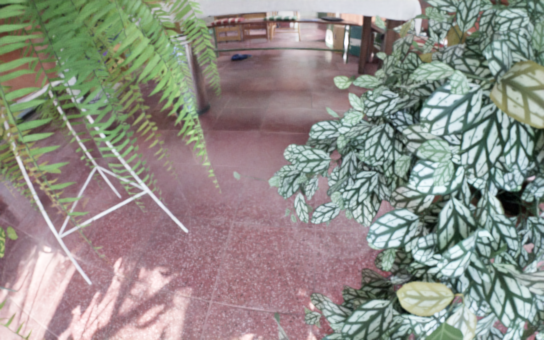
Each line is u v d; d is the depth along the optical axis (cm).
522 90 8.0
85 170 110.0
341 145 35.2
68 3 18.9
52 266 64.1
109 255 70.4
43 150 14.2
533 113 7.3
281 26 484.5
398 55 26.1
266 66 222.6
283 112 142.7
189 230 79.4
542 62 7.3
